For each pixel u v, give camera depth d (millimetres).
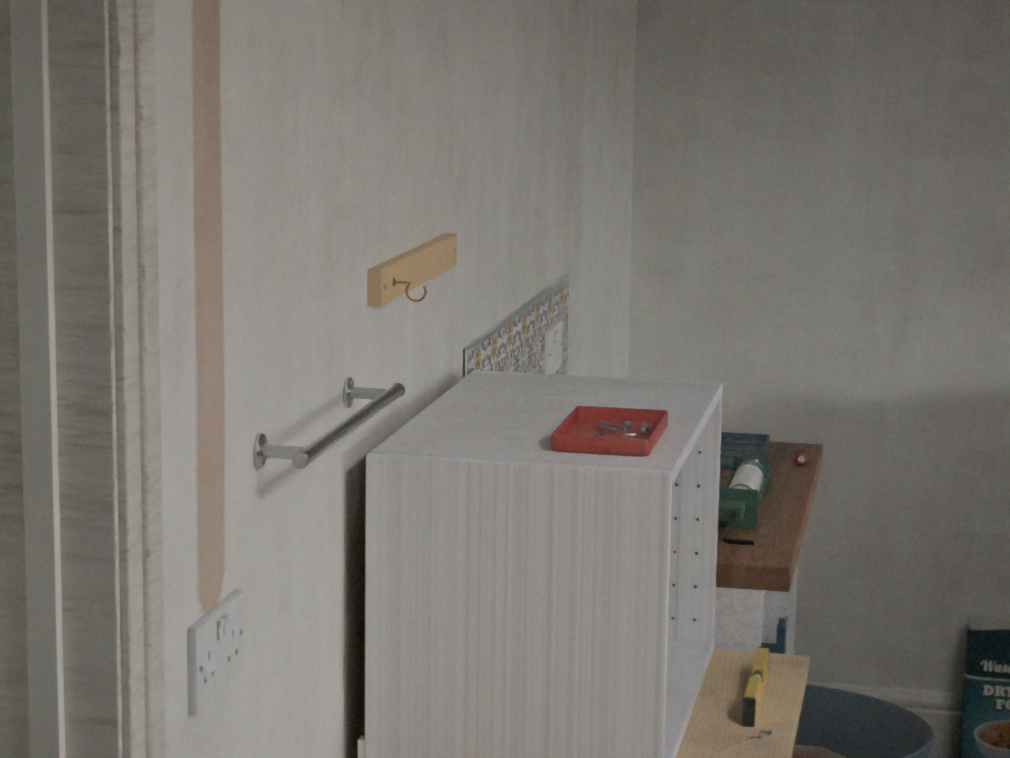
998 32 4630
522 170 3546
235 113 2078
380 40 2603
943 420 4801
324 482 2456
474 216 3191
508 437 2629
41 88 1750
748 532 3310
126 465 1814
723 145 4793
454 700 2548
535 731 2534
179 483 1974
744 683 2950
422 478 2507
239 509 2153
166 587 1953
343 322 2502
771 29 4727
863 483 4863
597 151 4325
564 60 3890
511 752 2545
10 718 1871
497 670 2531
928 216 4729
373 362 2648
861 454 4852
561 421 2732
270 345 2227
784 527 3345
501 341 3402
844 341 4815
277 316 2246
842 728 4861
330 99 2402
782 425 4877
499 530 2499
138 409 1832
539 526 2489
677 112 4801
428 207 2896
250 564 2198
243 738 2204
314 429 2405
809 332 4828
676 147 4815
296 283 2308
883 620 4910
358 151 2529
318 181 2371
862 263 4776
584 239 4219
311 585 2425
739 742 2716
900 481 4845
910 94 4691
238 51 2078
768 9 4720
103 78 1751
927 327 4772
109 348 1791
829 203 4768
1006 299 4727
